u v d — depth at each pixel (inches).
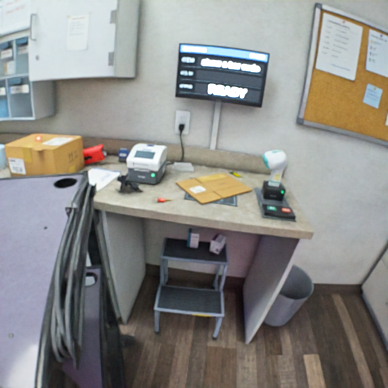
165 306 43.30
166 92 40.14
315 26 29.96
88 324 22.12
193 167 41.35
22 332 7.59
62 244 12.39
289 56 34.04
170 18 33.61
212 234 53.64
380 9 25.69
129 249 45.57
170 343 44.18
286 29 31.86
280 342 45.01
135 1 30.60
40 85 37.04
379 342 40.96
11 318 8.02
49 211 16.50
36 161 30.67
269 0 29.85
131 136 45.03
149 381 35.65
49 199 18.11
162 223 54.06
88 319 22.71
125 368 37.45
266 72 33.72
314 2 28.44
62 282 10.95
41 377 5.98
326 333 46.21
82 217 16.11
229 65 34.06
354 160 40.57
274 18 31.29
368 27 27.80
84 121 44.64
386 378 31.42
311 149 41.19
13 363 6.17
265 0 29.97
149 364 39.06
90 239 28.16
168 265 60.54
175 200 31.52
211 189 34.88
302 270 50.55
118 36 28.87
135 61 37.56
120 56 31.30
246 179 40.78
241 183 38.04
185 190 33.95
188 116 41.41
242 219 28.60
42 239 13.49
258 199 33.52
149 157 33.86
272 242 42.04
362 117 35.90
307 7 29.18
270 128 40.66
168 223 53.82
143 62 37.91
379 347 39.62
